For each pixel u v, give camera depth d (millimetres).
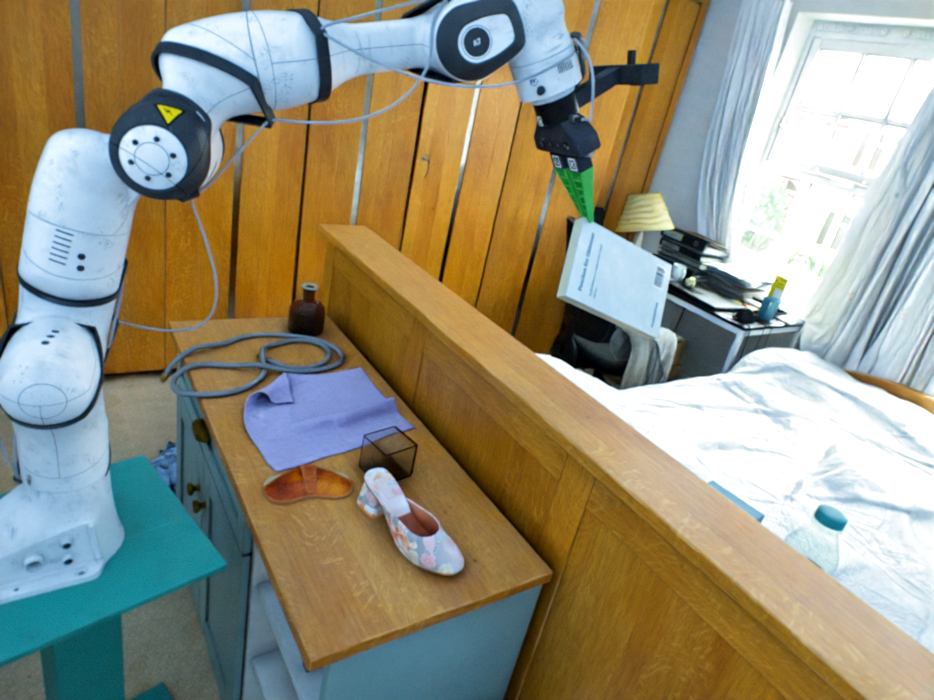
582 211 935
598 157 3369
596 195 3485
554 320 3771
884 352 2851
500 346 1307
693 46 3630
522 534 1185
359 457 1257
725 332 3684
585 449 998
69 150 694
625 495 922
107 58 2175
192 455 1615
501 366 1218
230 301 2828
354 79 2665
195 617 1753
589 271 928
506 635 1119
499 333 1373
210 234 2640
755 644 790
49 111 2154
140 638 1660
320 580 952
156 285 2615
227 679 1397
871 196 2865
